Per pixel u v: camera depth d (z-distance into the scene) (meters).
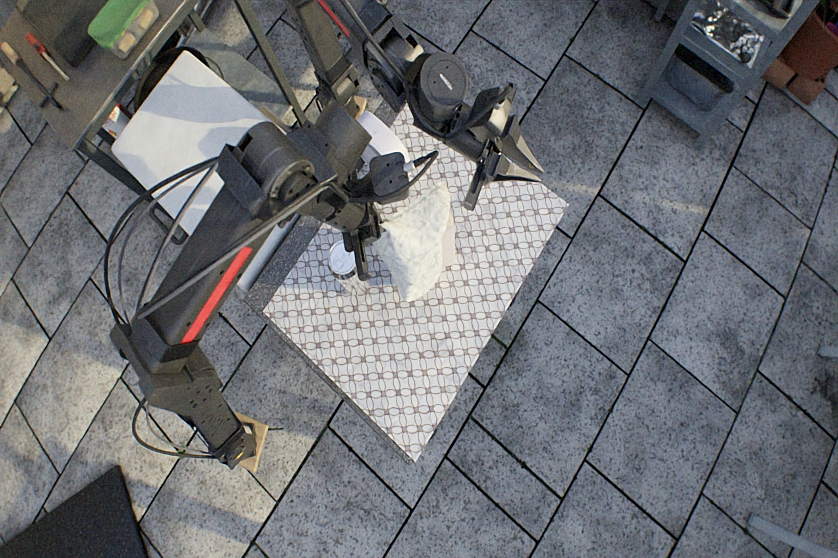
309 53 0.806
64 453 1.644
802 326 1.531
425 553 1.475
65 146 1.974
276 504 1.567
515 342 1.608
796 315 1.542
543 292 1.640
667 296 1.602
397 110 0.622
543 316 1.621
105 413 1.668
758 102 1.767
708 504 1.431
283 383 1.640
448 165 0.959
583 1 1.911
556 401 1.552
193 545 1.534
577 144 1.759
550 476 1.500
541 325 1.615
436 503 1.508
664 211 1.671
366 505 1.524
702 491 1.447
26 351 1.755
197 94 1.068
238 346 1.685
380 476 1.543
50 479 1.623
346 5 0.508
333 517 1.524
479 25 1.919
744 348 1.535
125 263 1.803
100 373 1.706
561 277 1.647
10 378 1.734
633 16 1.876
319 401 1.616
